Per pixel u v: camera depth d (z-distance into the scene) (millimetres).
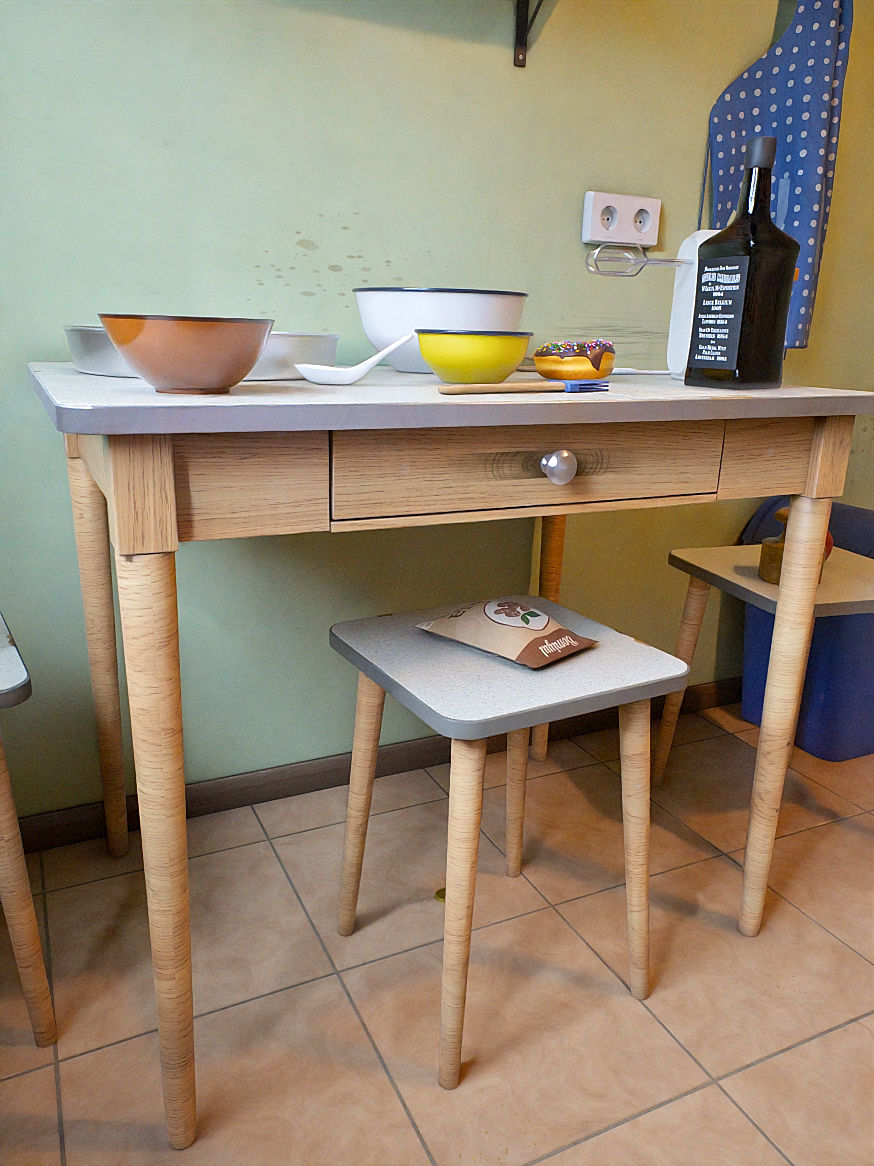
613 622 1800
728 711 1963
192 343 717
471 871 922
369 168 1340
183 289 1270
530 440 858
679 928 1246
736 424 972
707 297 1024
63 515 1280
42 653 1319
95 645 1267
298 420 712
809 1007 1111
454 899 926
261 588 1443
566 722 1798
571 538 1695
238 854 1387
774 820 1177
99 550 1231
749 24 1564
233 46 1217
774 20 1584
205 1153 897
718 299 1011
